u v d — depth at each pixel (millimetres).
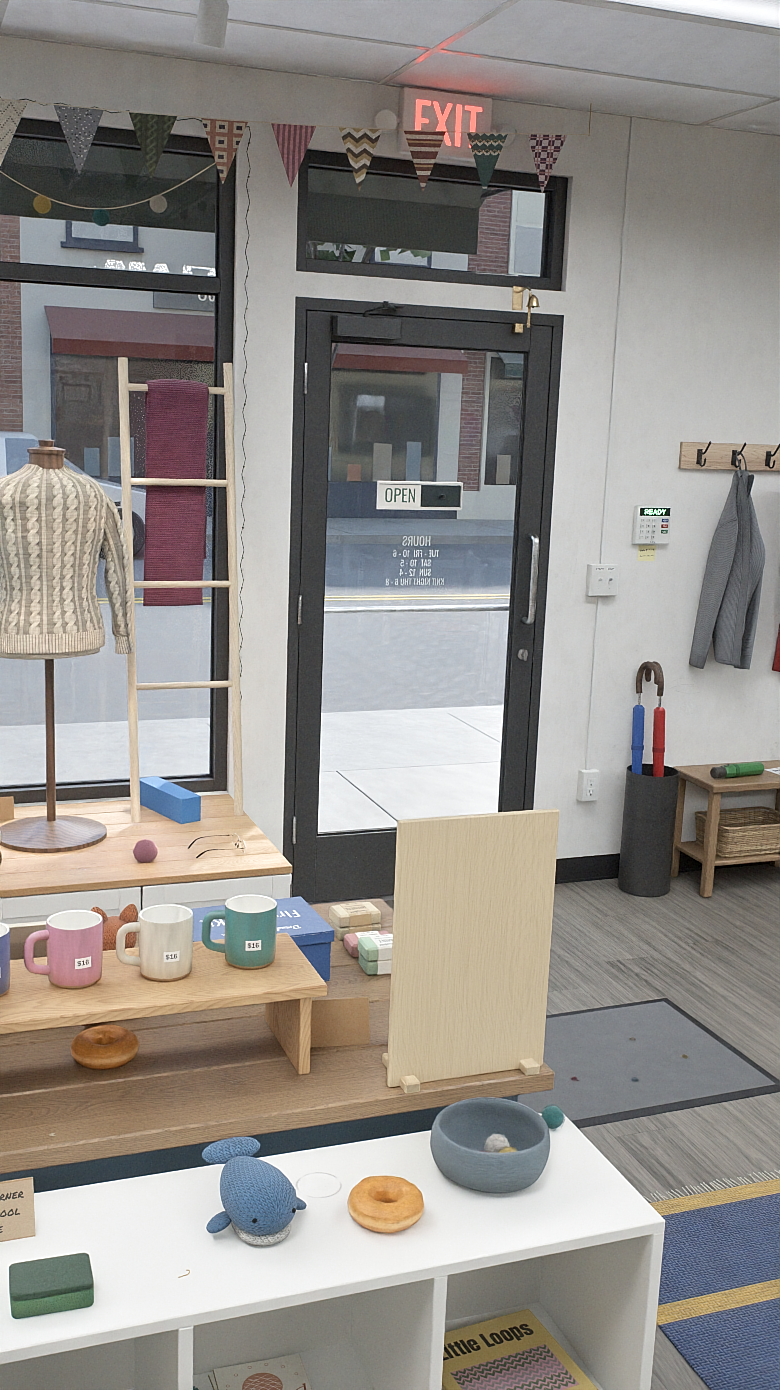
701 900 5165
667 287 4934
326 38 3916
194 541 4419
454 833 1985
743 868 5560
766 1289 2835
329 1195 1842
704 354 5043
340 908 2617
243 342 4441
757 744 5492
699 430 5102
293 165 4295
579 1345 2025
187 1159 1972
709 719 5386
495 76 4275
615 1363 1923
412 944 1999
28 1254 1689
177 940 2014
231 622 4409
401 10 3616
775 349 5144
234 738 4428
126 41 4032
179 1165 1969
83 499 3945
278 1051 2139
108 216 4135
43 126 4130
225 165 4224
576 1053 3858
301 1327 2007
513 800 5152
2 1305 1592
